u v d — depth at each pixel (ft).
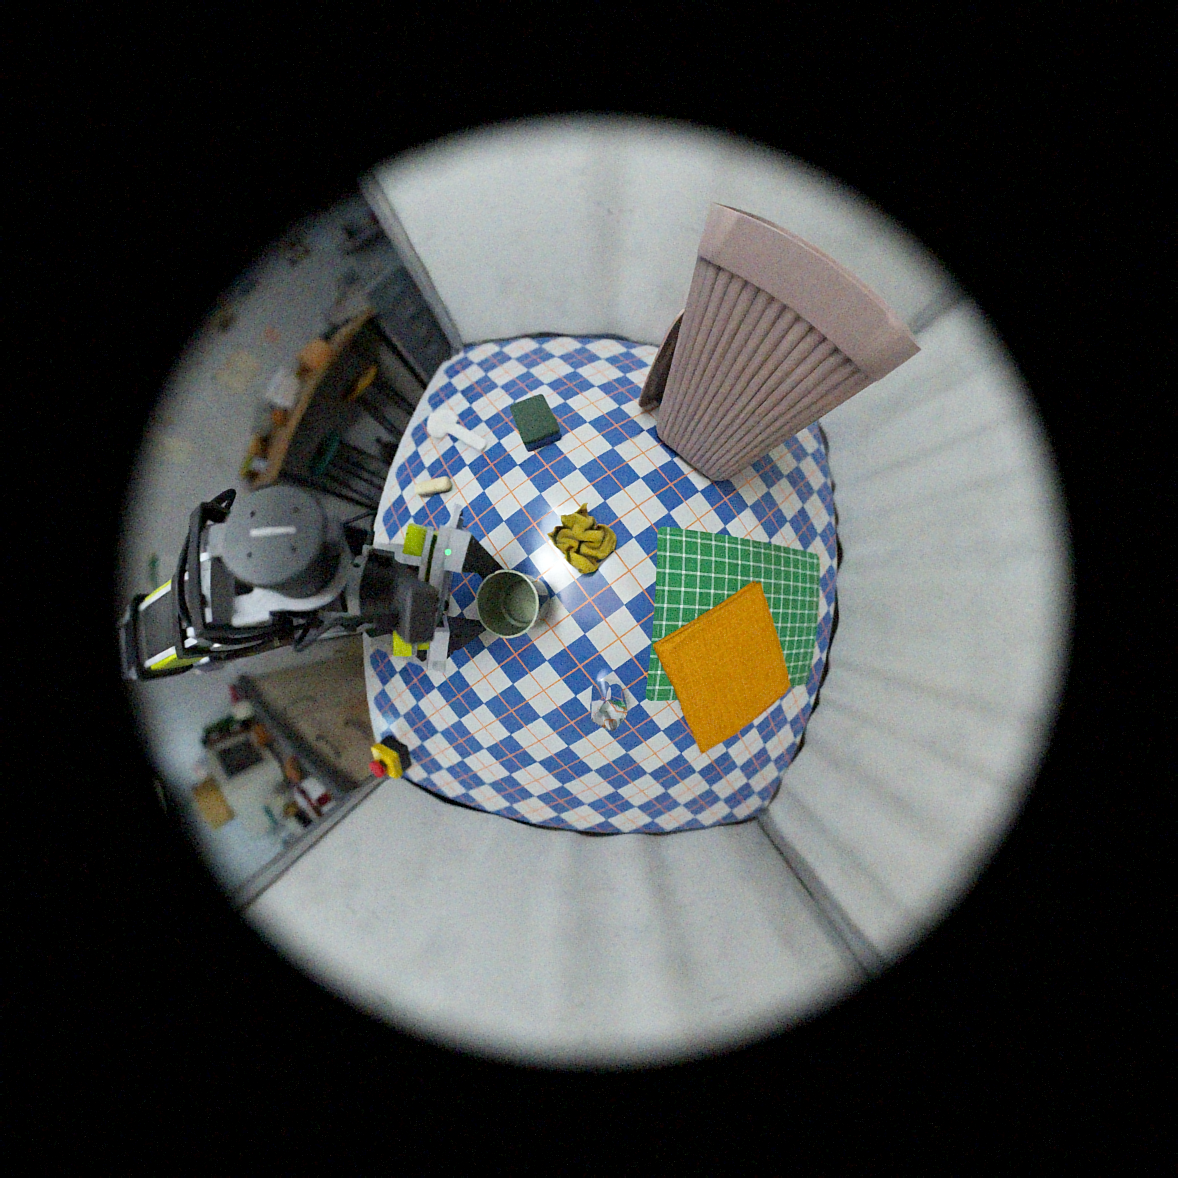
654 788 1.026
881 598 0.690
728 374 0.432
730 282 0.181
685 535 1.017
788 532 1.026
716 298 0.237
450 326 0.791
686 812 1.026
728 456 0.749
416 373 2.404
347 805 0.549
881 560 0.706
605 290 0.673
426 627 0.403
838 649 0.962
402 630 0.368
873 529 0.740
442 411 0.981
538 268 0.515
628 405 1.026
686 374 0.533
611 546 0.984
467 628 0.736
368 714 2.052
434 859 0.577
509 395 1.026
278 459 0.883
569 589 1.026
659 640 1.004
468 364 1.026
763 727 1.026
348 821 0.491
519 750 1.026
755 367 0.350
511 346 1.026
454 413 1.009
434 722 1.026
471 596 1.026
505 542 1.026
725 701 0.976
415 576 0.524
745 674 0.977
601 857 0.862
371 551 0.429
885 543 0.683
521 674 1.026
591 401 1.026
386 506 1.026
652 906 0.491
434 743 1.026
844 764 0.647
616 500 1.026
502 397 1.026
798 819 0.738
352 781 1.041
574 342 1.026
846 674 0.880
